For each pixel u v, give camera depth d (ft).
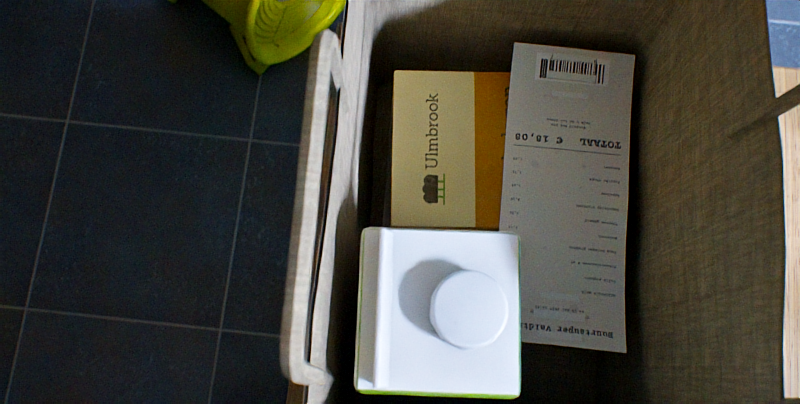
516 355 0.960
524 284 1.363
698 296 1.129
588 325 1.337
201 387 4.408
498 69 1.672
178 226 4.634
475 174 1.418
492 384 0.951
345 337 1.319
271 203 4.674
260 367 4.437
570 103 1.447
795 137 1.759
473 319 0.930
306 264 0.713
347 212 1.219
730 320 1.008
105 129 4.779
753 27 0.991
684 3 1.260
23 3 4.983
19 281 4.546
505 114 1.447
